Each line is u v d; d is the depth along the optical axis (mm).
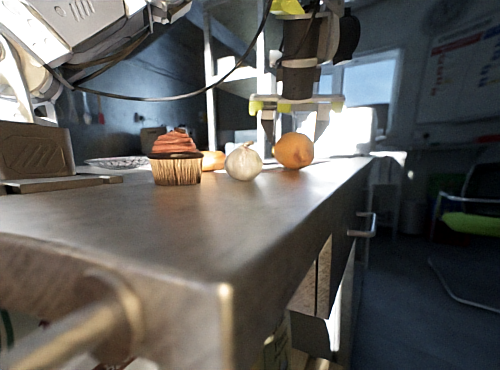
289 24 387
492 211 1612
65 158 317
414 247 2531
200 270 85
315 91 1828
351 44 425
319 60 440
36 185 254
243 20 1222
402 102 2921
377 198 3197
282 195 221
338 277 345
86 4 291
